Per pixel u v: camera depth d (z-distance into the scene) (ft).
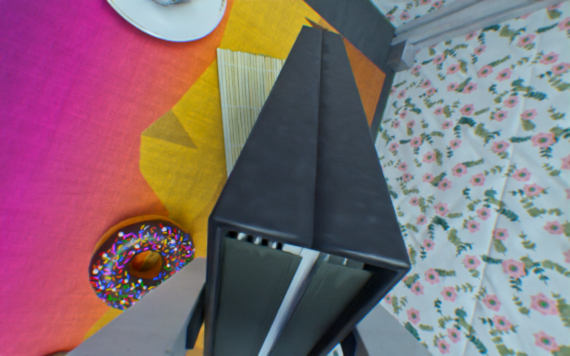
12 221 0.788
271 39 1.196
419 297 1.178
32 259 0.821
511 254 0.971
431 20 1.468
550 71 1.047
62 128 0.830
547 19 1.111
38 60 0.785
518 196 1.006
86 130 0.863
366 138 0.241
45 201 0.825
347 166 0.197
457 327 1.033
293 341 0.240
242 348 0.270
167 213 1.024
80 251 0.885
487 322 0.966
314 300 0.188
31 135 0.793
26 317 0.826
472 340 0.984
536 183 0.976
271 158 0.184
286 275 0.171
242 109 1.120
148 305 0.206
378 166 0.206
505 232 1.004
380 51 1.607
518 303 0.916
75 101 0.841
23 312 0.821
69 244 0.868
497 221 1.035
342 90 0.336
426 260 1.202
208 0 0.992
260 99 1.167
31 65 0.778
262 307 0.206
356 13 1.469
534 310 0.879
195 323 0.205
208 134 1.082
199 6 0.986
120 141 0.918
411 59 1.592
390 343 0.199
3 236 0.780
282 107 0.255
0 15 0.735
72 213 0.864
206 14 0.988
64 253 0.863
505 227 1.009
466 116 1.258
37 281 0.832
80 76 0.842
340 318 0.199
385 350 0.191
